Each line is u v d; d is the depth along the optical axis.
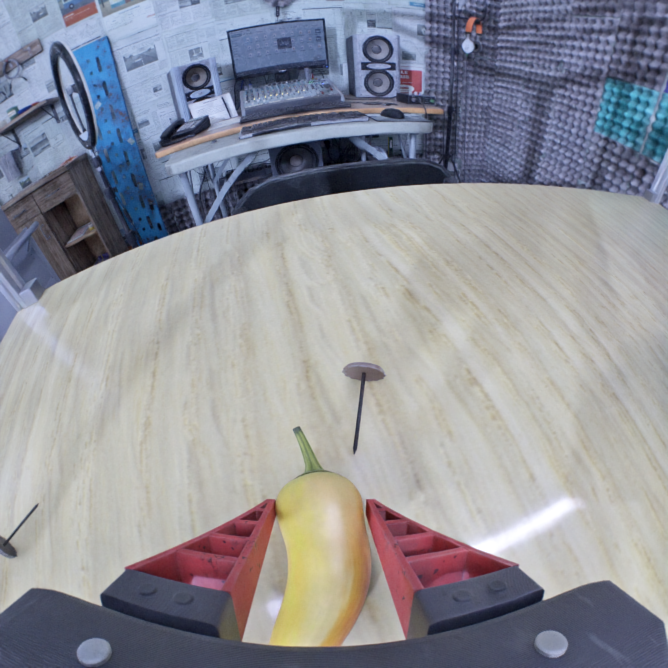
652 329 0.192
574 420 0.155
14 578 0.091
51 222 1.201
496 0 0.918
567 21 0.667
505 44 1.100
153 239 1.697
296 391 0.189
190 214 1.750
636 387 0.159
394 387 0.186
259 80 1.242
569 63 0.819
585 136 0.964
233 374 0.200
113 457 0.161
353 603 0.088
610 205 0.374
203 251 0.303
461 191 0.361
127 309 0.256
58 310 0.276
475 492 0.139
